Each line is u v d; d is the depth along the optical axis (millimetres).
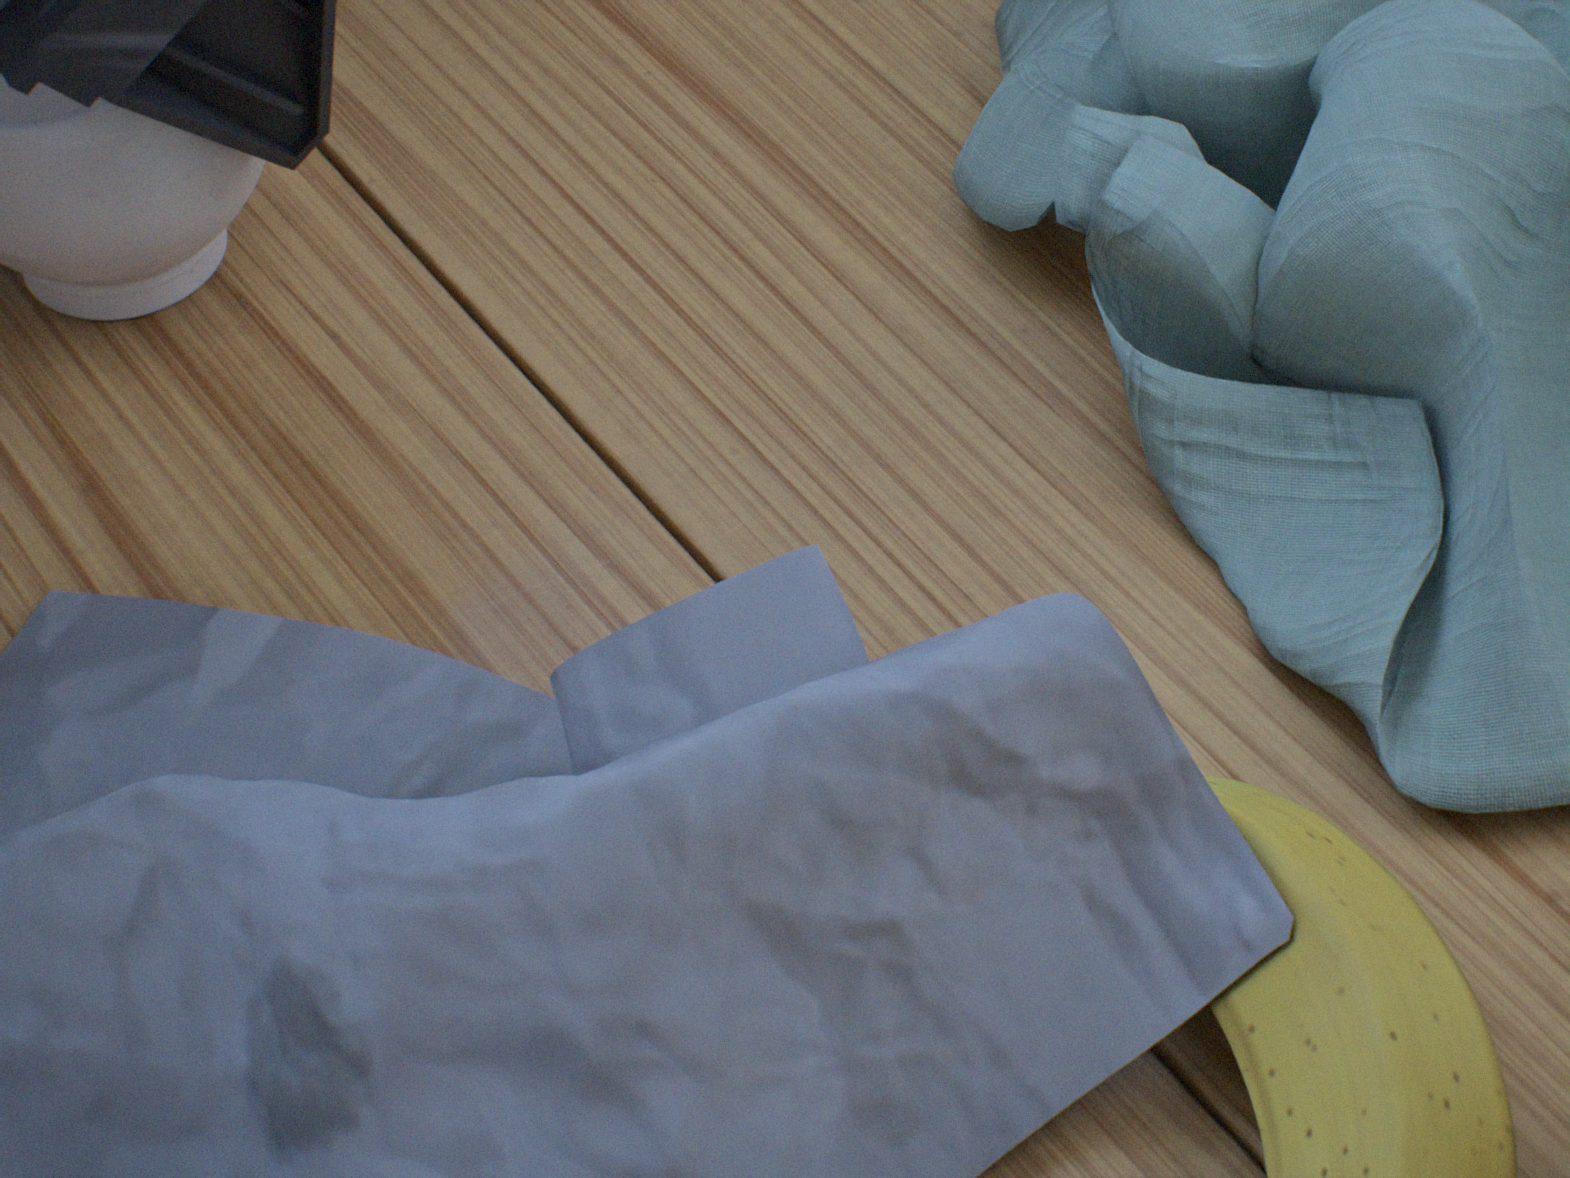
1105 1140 701
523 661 790
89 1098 696
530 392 844
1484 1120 662
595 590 802
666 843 665
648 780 664
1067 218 823
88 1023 697
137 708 769
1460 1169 652
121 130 816
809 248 872
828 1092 680
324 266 876
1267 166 840
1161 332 817
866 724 677
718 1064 671
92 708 769
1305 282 789
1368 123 785
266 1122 689
